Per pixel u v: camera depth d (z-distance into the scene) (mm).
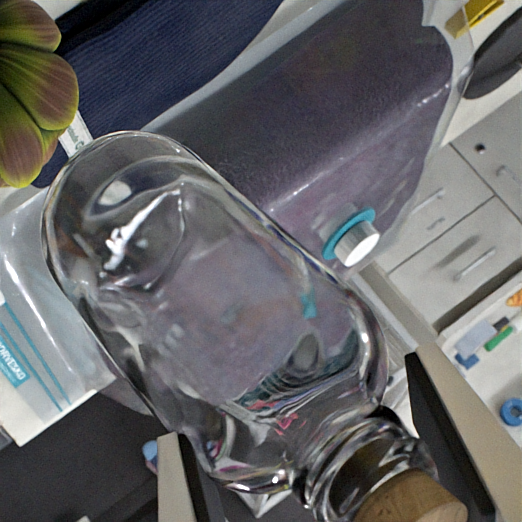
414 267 2051
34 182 503
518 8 815
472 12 729
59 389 813
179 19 460
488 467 110
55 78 356
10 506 2456
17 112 347
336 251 719
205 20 480
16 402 798
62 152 491
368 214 709
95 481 2484
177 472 124
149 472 2497
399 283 2040
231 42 509
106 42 441
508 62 866
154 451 2365
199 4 463
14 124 347
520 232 2086
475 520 113
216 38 499
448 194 2100
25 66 346
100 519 2460
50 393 805
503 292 2024
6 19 345
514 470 109
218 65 523
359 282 2072
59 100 359
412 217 2081
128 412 2535
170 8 449
